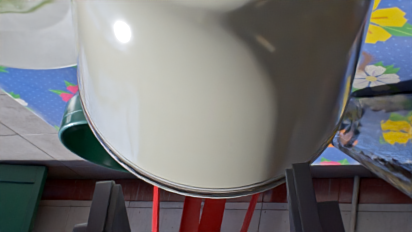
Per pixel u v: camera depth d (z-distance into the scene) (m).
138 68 0.351
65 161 3.280
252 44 0.329
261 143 0.390
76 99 0.638
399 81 0.620
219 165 0.405
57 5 0.591
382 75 0.616
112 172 3.306
